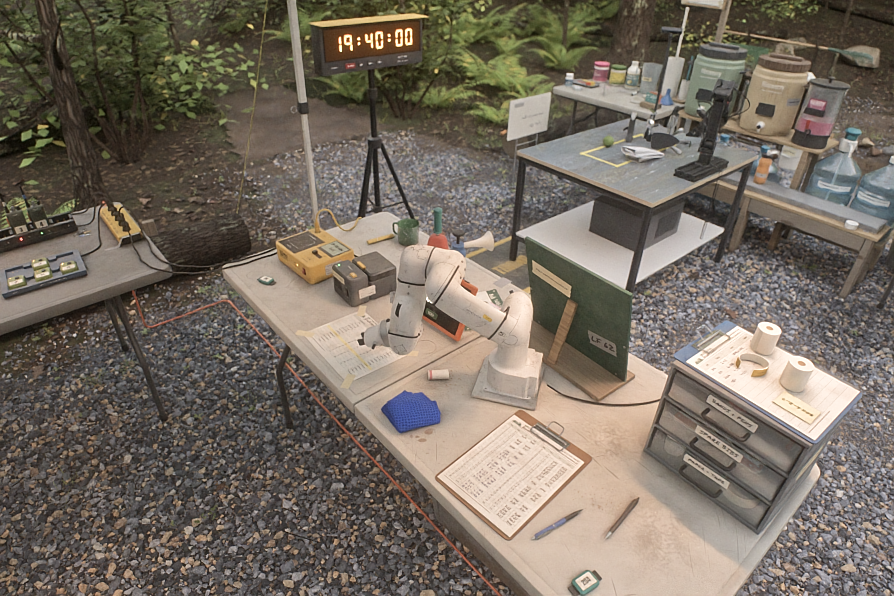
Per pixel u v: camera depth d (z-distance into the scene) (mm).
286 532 1954
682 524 1182
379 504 2068
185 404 2470
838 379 1151
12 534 1912
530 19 10113
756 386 1123
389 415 1415
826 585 1803
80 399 2483
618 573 1090
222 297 3183
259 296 1880
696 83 3751
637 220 3145
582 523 1184
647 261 3154
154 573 1820
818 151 3311
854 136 3221
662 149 3236
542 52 7767
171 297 3174
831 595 1770
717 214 4201
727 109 2893
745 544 1141
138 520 1982
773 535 1159
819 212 3257
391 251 2148
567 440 1372
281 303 1848
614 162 3038
